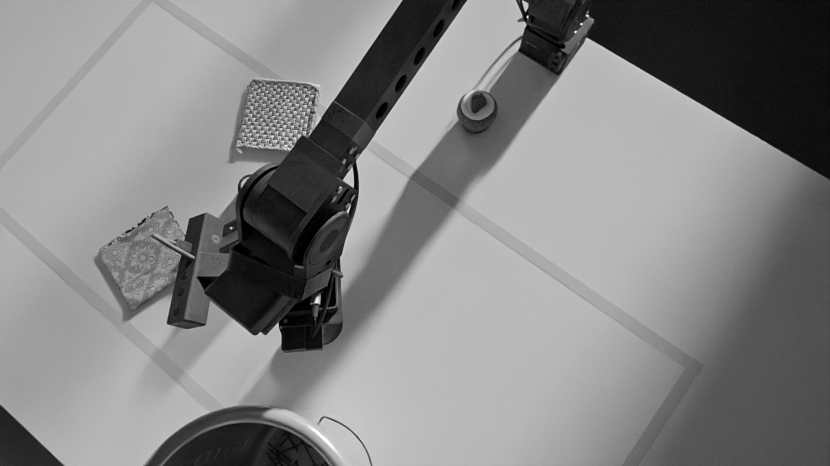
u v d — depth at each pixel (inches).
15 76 36.94
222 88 35.77
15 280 33.54
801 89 62.37
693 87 63.22
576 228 32.18
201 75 36.09
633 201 32.35
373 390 30.73
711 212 31.92
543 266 31.77
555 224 32.32
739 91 62.77
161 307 32.59
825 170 60.02
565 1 26.94
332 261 16.24
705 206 32.02
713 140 32.93
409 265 32.27
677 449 29.07
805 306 30.38
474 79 34.83
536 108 34.11
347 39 36.06
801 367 29.65
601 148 33.24
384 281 32.14
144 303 32.71
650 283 31.18
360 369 31.04
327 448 20.07
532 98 34.28
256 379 31.26
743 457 28.79
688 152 32.85
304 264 14.21
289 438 29.57
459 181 33.30
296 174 13.73
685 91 63.17
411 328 31.41
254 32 36.61
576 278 31.50
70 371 32.02
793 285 30.68
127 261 33.21
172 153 34.90
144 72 36.41
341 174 14.95
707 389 29.68
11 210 34.65
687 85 63.32
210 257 18.94
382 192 33.43
